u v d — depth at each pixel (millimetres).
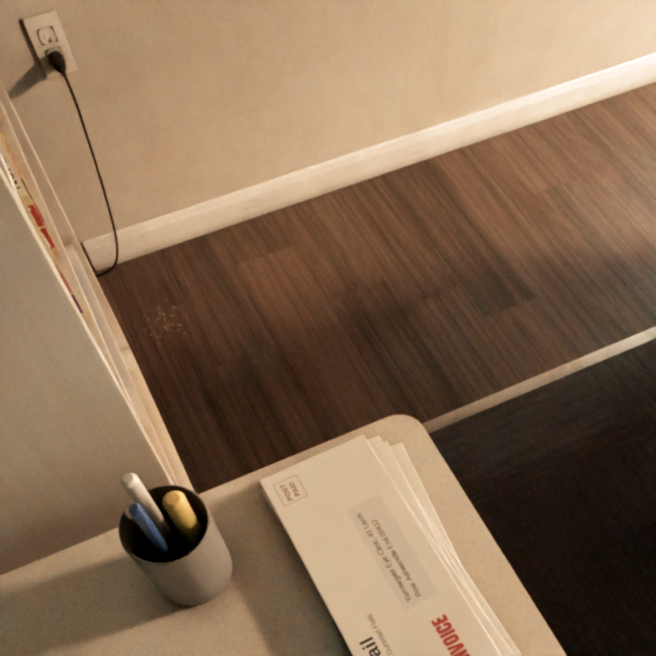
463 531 592
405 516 576
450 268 1916
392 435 631
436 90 1921
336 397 1740
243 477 612
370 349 1802
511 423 1711
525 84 2039
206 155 1778
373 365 1781
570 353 1799
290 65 1680
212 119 1706
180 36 1518
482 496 1628
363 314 1849
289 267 1915
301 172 1941
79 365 485
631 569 1555
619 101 2205
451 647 531
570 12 1904
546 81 2064
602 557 1567
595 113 2181
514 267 1919
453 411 1724
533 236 1966
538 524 1600
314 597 567
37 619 558
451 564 569
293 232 1968
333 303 1864
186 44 1537
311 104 1790
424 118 1981
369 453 601
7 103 1120
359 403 1733
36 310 432
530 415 1721
